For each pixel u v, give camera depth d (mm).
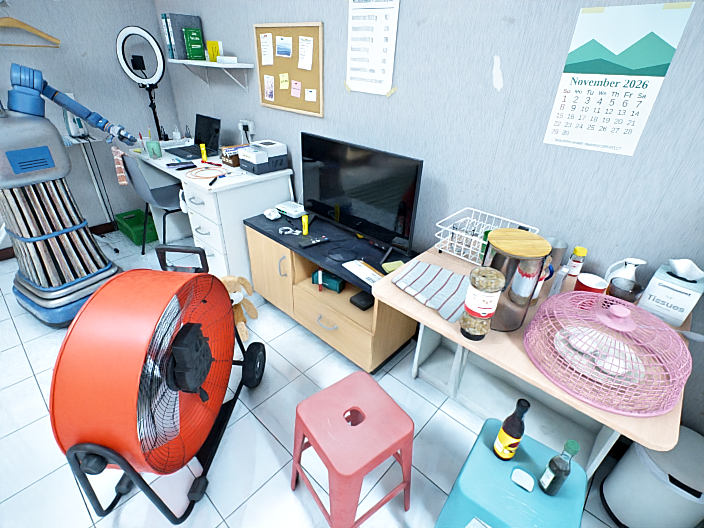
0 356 1755
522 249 855
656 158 1027
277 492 1266
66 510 1190
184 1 2347
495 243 878
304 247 1697
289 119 2057
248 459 1364
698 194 994
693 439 1097
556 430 1442
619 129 1060
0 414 1484
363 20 1500
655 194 1058
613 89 1037
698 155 966
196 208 2052
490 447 975
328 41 1670
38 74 1690
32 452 1353
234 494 1255
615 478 1228
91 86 2527
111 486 1260
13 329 1922
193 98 2726
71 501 1214
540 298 1113
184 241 2872
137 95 2753
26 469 1298
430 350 1755
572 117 1129
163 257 1276
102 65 2529
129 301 999
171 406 1251
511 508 843
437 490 1294
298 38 1775
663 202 1052
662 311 1030
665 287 1006
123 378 894
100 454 882
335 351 1878
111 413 891
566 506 852
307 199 1922
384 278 1179
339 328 1712
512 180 1326
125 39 2443
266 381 1690
